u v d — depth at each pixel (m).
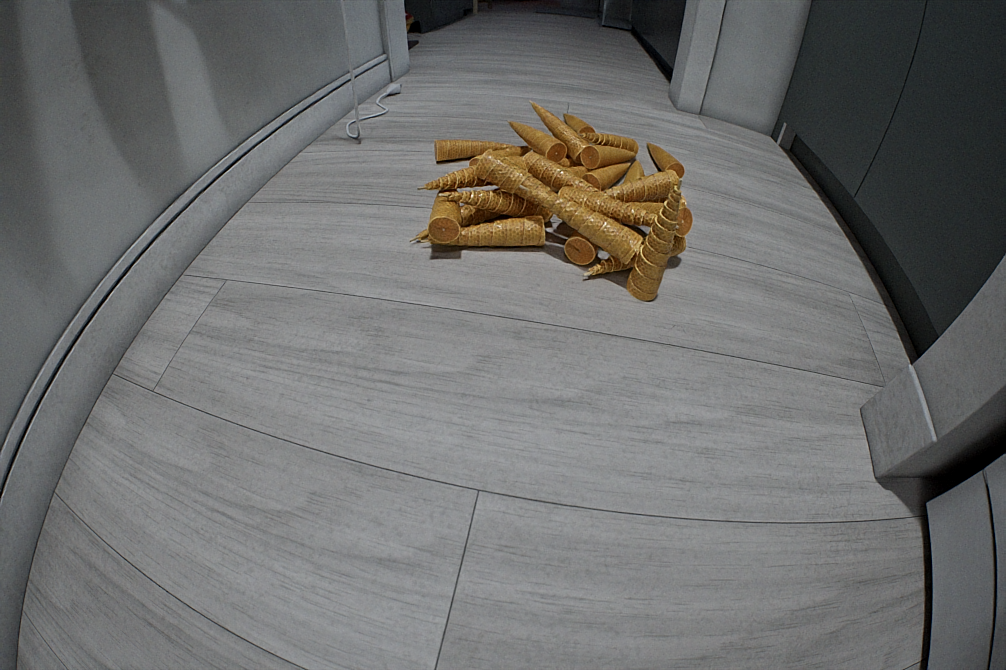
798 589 0.243
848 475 0.303
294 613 0.250
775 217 0.589
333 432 0.351
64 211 0.270
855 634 0.198
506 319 0.433
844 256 0.536
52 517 0.254
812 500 0.293
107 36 0.220
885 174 0.418
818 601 0.231
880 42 0.318
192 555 0.268
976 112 0.158
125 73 0.280
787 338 0.417
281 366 0.396
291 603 0.255
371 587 0.269
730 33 0.685
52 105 0.194
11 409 0.222
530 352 0.406
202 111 0.447
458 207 0.477
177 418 0.353
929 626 0.163
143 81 0.315
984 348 0.161
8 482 0.200
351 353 0.406
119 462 0.313
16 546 0.189
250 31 0.463
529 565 0.282
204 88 0.430
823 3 0.441
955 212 0.262
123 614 0.214
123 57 0.263
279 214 0.575
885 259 0.488
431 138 0.724
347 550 0.287
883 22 0.283
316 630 0.243
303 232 0.540
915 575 0.211
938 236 0.307
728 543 0.280
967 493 0.182
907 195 0.368
